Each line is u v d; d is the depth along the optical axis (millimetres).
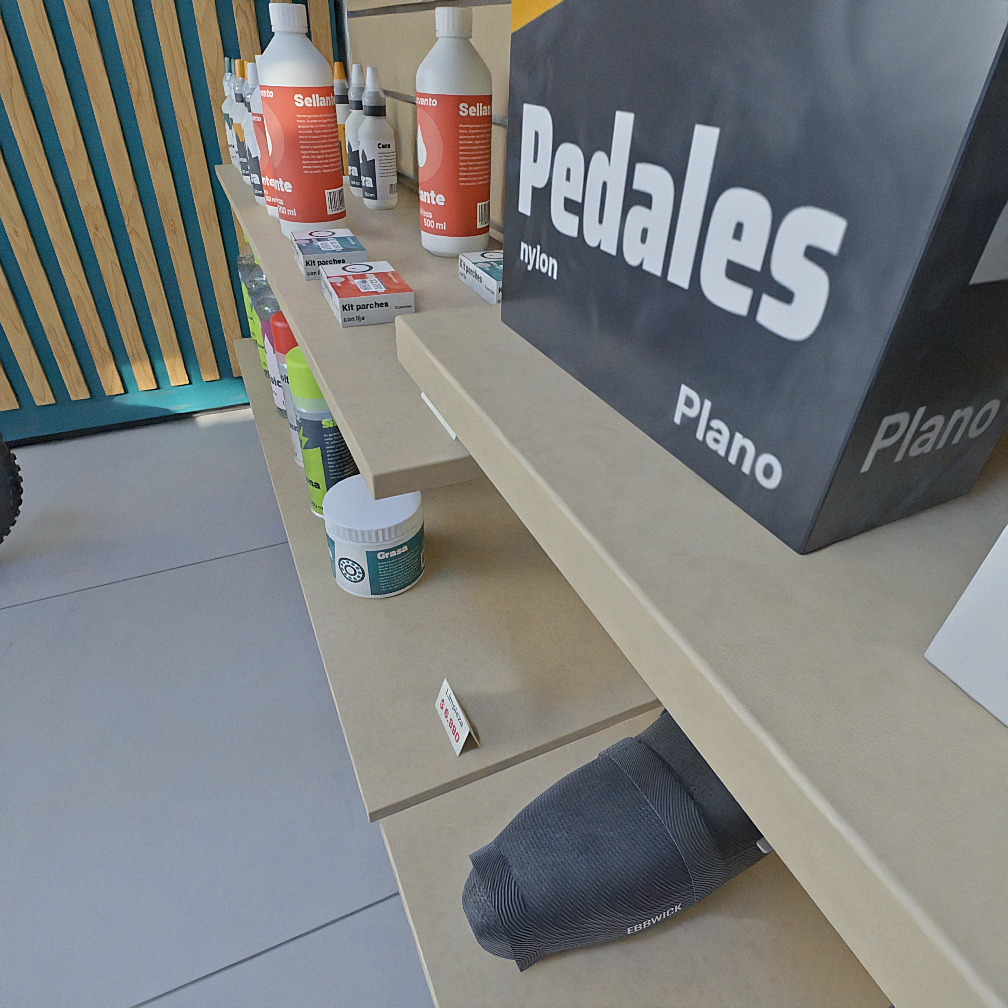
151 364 1278
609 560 110
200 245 1198
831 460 101
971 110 72
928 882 68
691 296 121
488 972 309
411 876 345
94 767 729
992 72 69
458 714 514
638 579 106
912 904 66
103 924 599
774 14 91
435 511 781
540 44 146
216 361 1330
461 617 639
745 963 316
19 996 548
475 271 526
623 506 122
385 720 538
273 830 681
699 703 93
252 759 748
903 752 81
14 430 1237
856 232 88
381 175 760
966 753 81
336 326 461
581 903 290
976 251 86
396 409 361
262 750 758
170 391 1324
